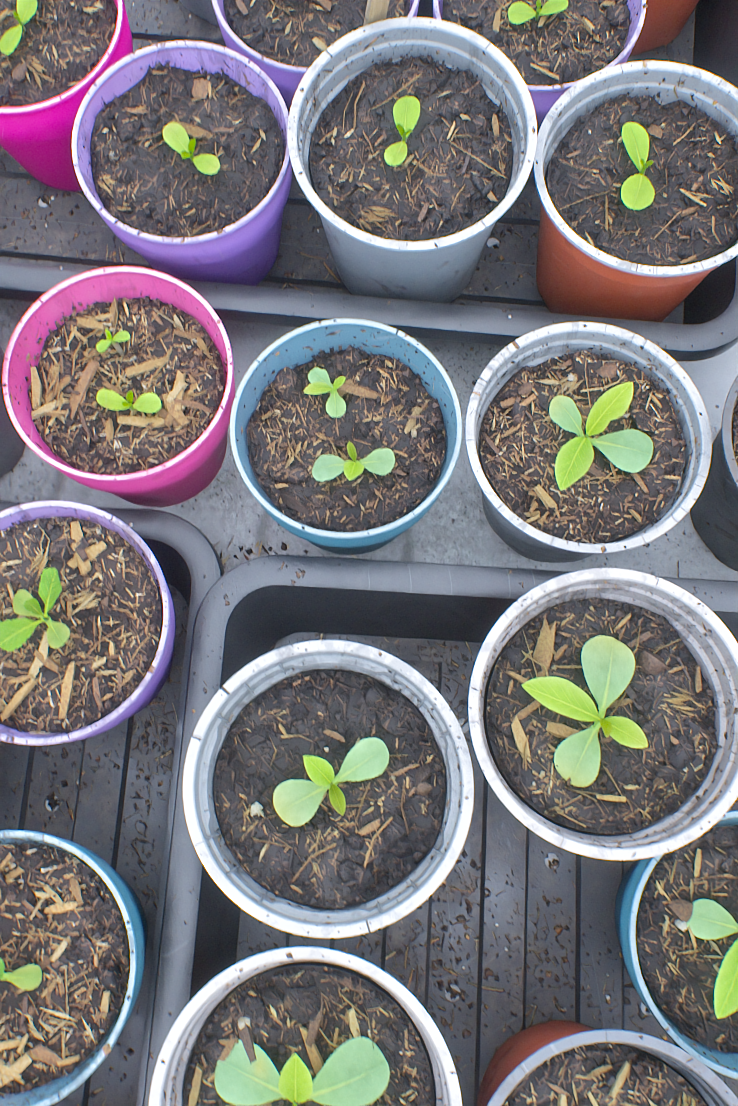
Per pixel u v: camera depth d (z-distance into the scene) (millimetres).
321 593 381
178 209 397
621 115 395
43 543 360
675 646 345
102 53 407
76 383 384
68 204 472
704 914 336
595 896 397
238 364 455
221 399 382
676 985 335
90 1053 323
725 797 314
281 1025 317
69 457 378
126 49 411
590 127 398
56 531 360
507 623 327
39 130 408
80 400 383
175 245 383
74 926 334
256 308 409
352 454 373
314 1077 315
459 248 379
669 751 331
